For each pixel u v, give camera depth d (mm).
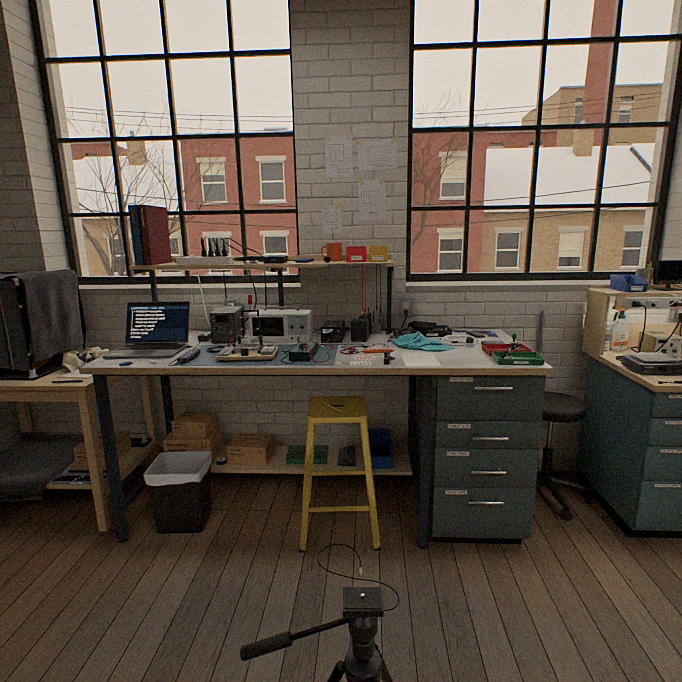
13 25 2389
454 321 2574
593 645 1597
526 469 1965
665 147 2507
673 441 1969
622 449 2173
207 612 1761
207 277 2802
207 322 2651
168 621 1723
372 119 2351
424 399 1923
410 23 2425
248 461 2479
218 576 1946
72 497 2554
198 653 1589
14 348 2120
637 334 2494
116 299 2647
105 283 2844
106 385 2015
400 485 2624
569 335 2559
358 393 2704
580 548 2083
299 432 2783
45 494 2588
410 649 1592
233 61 2520
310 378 2698
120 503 2125
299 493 2559
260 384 2723
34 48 2539
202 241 2296
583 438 2567
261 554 2076
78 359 2308
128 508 2443
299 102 2351
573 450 2718
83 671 1530
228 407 2769
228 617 1737
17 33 2416
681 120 2443
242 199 2690
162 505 2179
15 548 2141
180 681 1490
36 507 2464
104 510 2232
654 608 1748
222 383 2735
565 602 1783
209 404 2771
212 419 2559
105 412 2014
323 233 2498
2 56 2373
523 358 1945
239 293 2599
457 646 1601
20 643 1639
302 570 1973
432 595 1827
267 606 1785
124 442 2564
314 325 2622
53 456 2550
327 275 2551
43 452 2599
